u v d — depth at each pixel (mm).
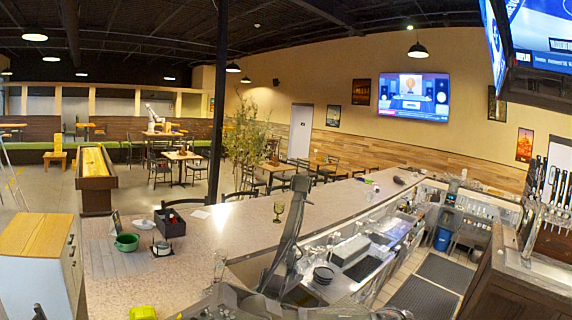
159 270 1160
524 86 747
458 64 3094
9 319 1506
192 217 1814
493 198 1707
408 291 1800
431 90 3736
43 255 1538
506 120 1999
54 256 1553
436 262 2113
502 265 541
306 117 7767
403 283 1966
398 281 2035
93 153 5187
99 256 1227
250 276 1530
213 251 1361
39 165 6562
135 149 7701
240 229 1640
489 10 614
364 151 5671
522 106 1517
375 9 4668
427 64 3867
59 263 1565
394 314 380
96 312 828
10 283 1479
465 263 1792
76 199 4484
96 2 6291
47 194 4548
